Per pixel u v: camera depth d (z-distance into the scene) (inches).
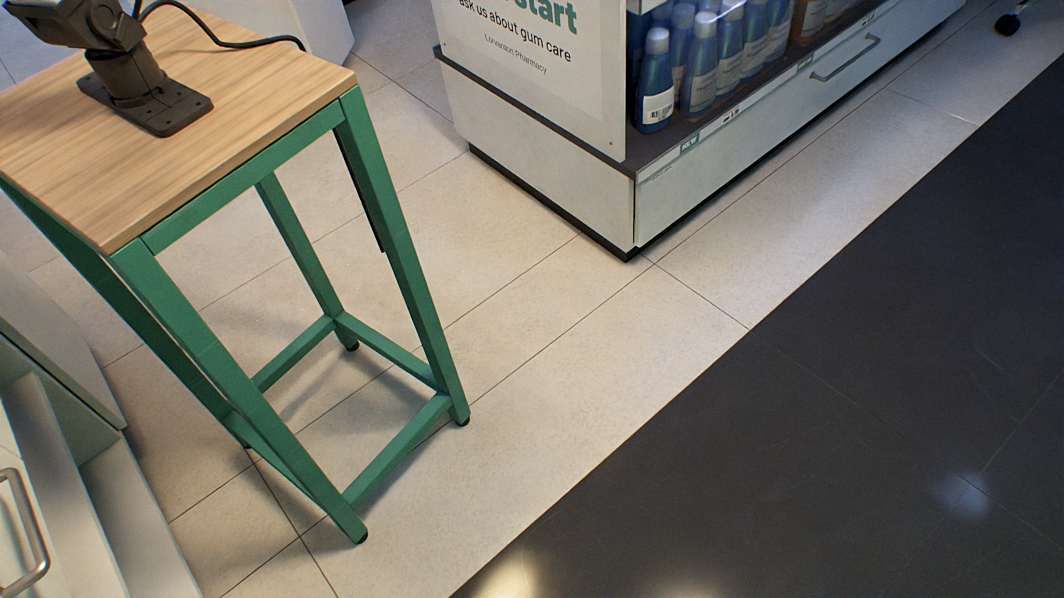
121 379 62.81
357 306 65.70
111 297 41.03
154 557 47.44
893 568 45.81
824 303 60.44
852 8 67.01
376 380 59.90
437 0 63.70
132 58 29.28
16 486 25.75
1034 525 46.68
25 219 79.56
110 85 29.76
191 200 27.53
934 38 84.79
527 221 70.95
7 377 45.17
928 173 69.63
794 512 48.87
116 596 35.52
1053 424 51.17
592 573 47.55
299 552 50.60
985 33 84.40
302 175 79.70
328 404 58.78
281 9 79.64
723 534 48.37
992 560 45.52
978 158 70.31
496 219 71.61
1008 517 47.19
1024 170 68.54
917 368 55.35
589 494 51.26
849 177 70.40
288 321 65.35
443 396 51.83
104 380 57.58
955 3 80.45
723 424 53.86
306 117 30.19
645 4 46.25
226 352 32.24
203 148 28.55
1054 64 79.07
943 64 81.18
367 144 33.82
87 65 34.18
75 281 71.91
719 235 66.97
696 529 48.79
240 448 56.83
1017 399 52.75
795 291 61.61
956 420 52.14
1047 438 50.52
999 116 74.18
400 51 95.59
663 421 54.55
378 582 48.61
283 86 31.07
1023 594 44.03
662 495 50.65
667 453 52.76
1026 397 52.78
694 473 51.50
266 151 29.35
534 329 61.79
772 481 50.50
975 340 56.49
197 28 35.58
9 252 76.02
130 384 62.33
